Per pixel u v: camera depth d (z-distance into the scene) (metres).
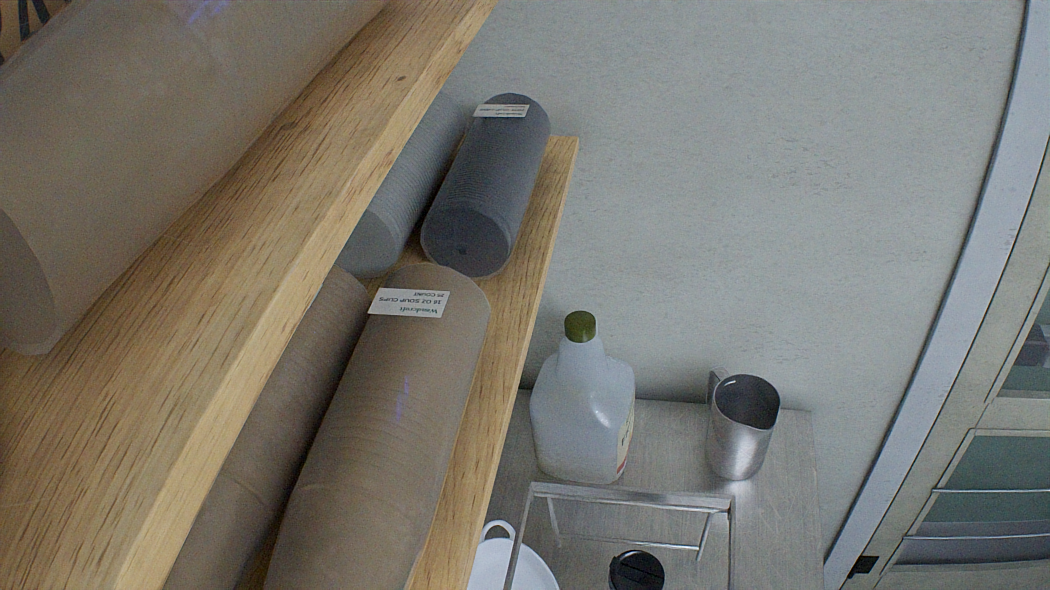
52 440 0.184
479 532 0.525
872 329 1.079
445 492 0.539
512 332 0.663
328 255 0.261
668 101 0.885
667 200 0.989
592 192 1.003
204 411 0.190
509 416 0.607
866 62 0.792
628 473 1.145
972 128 0.814
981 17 0.711
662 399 1.280
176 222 0.265
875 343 1.097
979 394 1.128
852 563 1.556
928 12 0.728
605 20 0.826
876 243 0.968
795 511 1.062
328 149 0.295
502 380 0.620
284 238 0.249
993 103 0.782
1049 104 0.744
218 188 0.280
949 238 0.935
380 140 0.299
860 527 1.445
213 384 0.198
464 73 0.909
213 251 0.247
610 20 0.825
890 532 1.464
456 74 0.912
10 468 0.176
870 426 1.236
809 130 0.873
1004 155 0.812
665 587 0.992
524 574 1.021
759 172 0.930
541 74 0.892
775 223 0.981
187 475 0.181
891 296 1.027
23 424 0.190
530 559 1.018
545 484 0.896
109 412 0.192
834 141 0.875
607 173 0.977
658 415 1.228
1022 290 0.962
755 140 0.899
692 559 1.021
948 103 0.800
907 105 0.817
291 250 0.243
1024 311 0.987
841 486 1.375
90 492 0.170
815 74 0.819
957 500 1.524
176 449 0.181
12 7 0.230
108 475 0.175
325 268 0.259
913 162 0.869
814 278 1.033
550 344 1.233
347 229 0.275
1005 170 0.826
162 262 0.245
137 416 0.190
